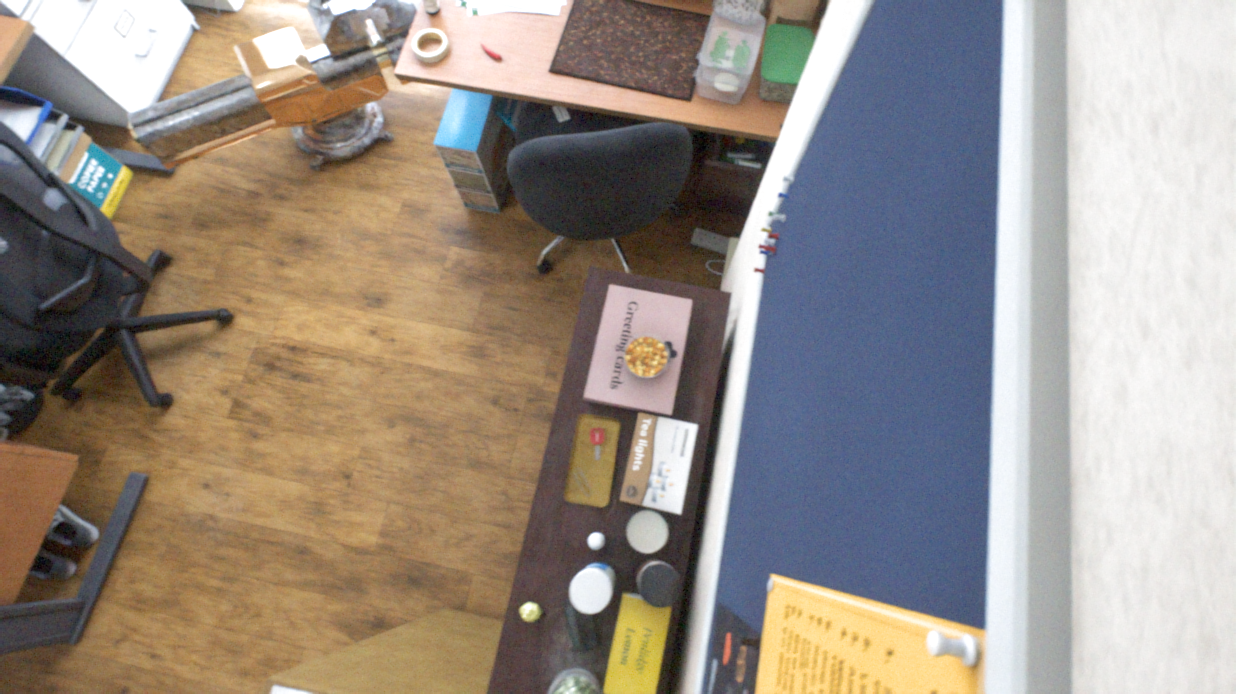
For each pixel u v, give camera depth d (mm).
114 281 1865
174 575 2073
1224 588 128
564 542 1006
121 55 2410
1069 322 195
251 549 2096
